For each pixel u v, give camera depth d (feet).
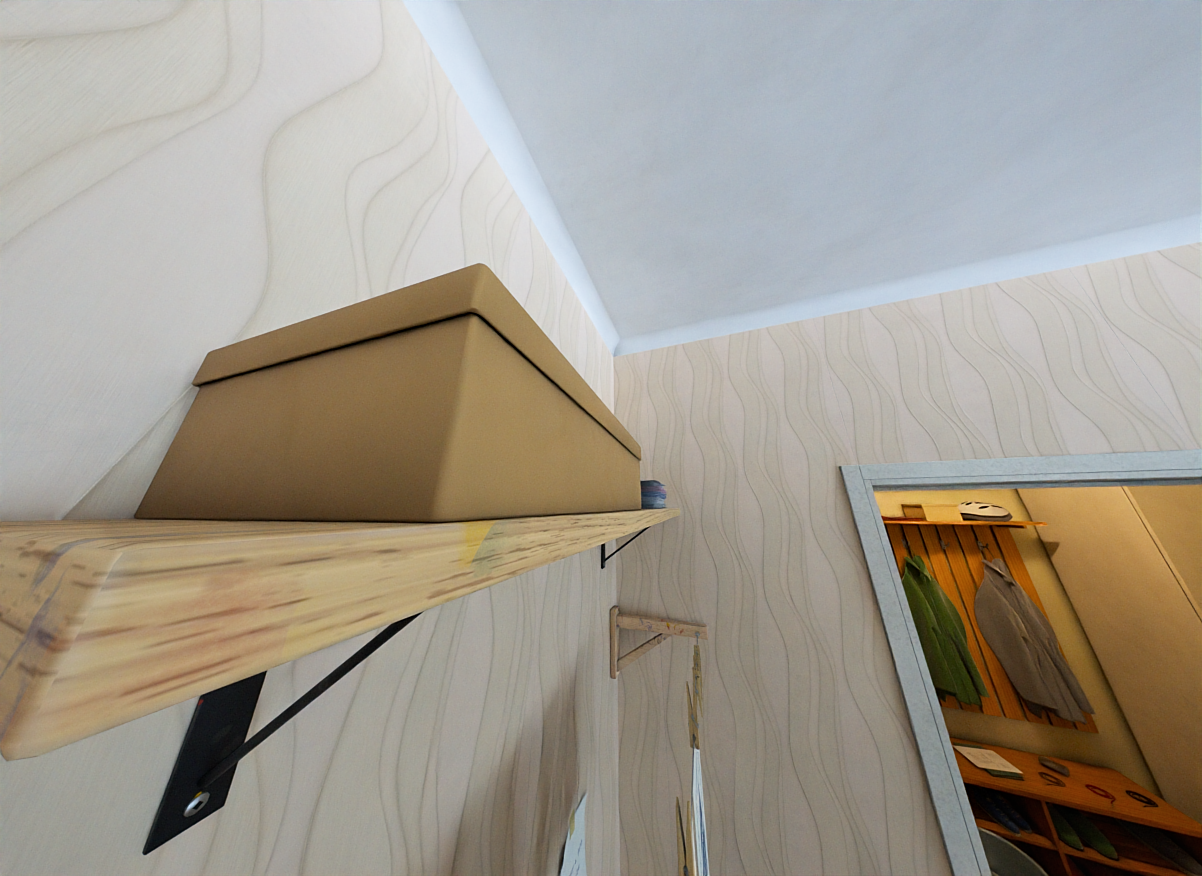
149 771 0.437
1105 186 1.794
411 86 1.040
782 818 1.886
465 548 0.240
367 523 0.242
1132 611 4.840
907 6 1.141
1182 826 4.072
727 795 2.008
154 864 0.433
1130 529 4.760
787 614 2.194
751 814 1.940
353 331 0.352
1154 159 1.655
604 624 2.303
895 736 1.824
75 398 0.413
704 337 3.163
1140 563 4.691
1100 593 5.213
